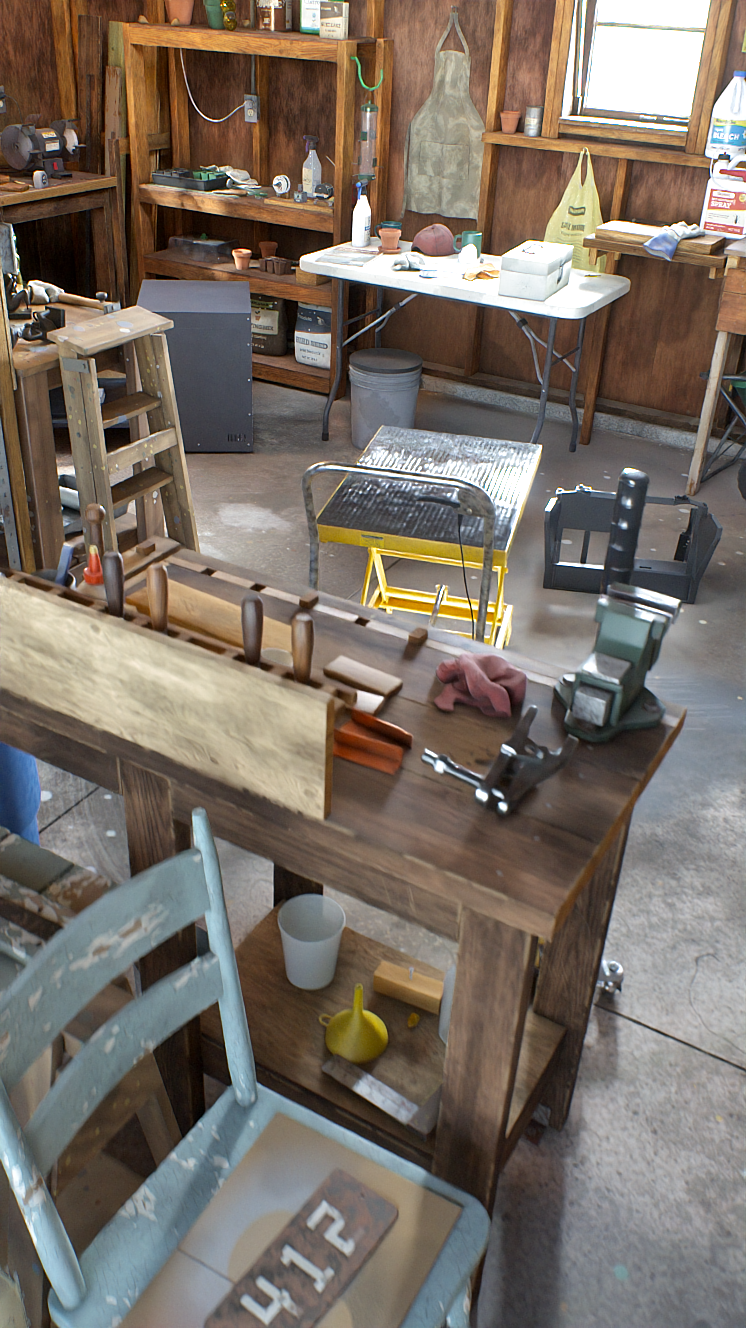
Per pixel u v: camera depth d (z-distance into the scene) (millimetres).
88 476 3008
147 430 3316
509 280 4078
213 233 5871
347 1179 1403
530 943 1306
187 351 4433
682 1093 2075
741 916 2477
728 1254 1816
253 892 2477
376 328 4964
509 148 4911
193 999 1378
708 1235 1842
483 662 1621
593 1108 2040
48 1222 1195
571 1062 1899
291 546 3958
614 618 1556
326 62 5156
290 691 1286
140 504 3415
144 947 1295
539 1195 1890
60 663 1480
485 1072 1446
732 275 4040
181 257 5493
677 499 3622
